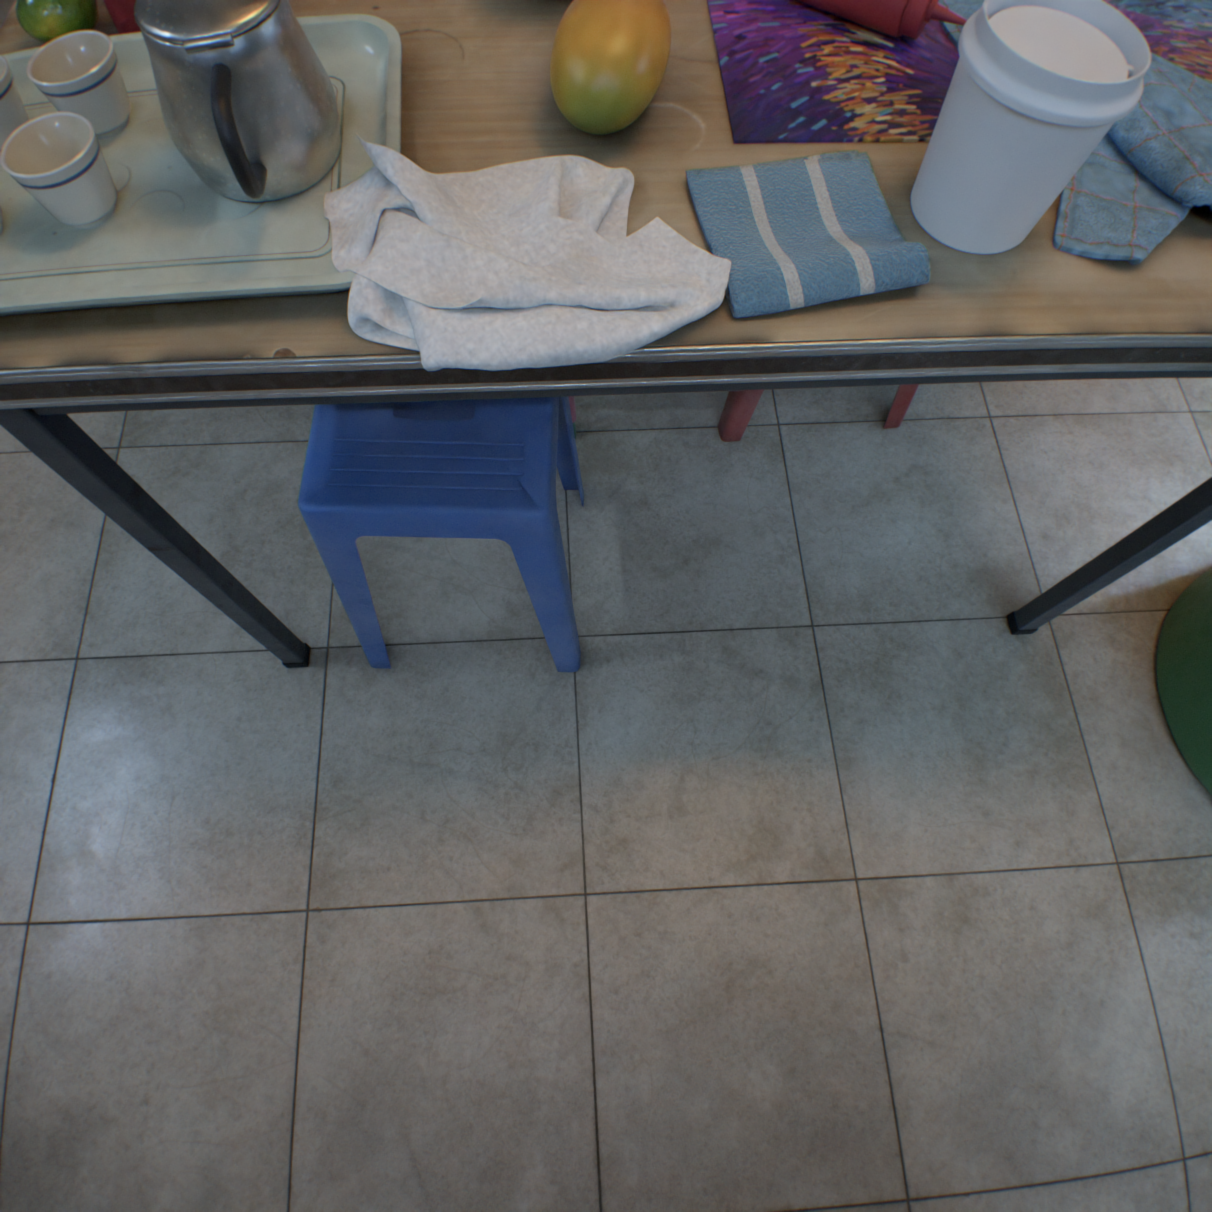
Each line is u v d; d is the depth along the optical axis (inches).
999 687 47.30
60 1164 37.25
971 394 55.34
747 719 46.28
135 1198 36.85
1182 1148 38.29
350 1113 38.50
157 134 21.86
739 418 51.33
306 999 40.35
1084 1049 40.06
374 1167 37.67
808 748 45.70
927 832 44.05
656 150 22.12
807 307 20.09
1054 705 46.94
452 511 31.11
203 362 19.14
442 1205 37.14
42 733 45.21
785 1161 38.07
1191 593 47.31
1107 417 54.85
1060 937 42.10
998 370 21.05
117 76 20.66
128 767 44.59
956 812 44.49
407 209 19.94
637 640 48.01
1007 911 42.56
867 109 22.78
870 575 49.94
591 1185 37.57
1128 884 43.17
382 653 44.83
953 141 18.82
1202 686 43.27
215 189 20.66
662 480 52.28
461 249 19.36
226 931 41.48
